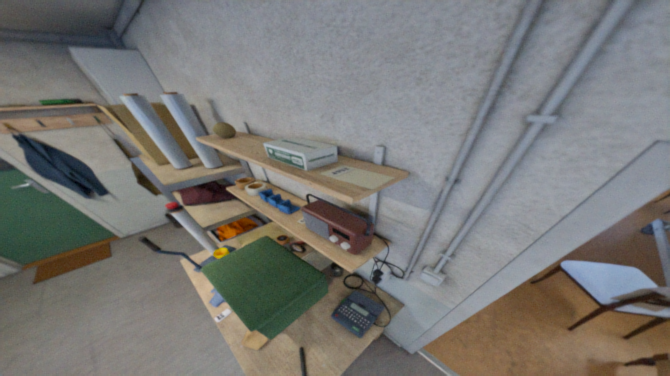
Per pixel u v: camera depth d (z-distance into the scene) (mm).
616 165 280
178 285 1951
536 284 1842
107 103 1936
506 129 336
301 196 1047
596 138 278
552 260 414
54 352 1474
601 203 316
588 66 248
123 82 1439
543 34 256
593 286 1360
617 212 310
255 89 751
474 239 505
